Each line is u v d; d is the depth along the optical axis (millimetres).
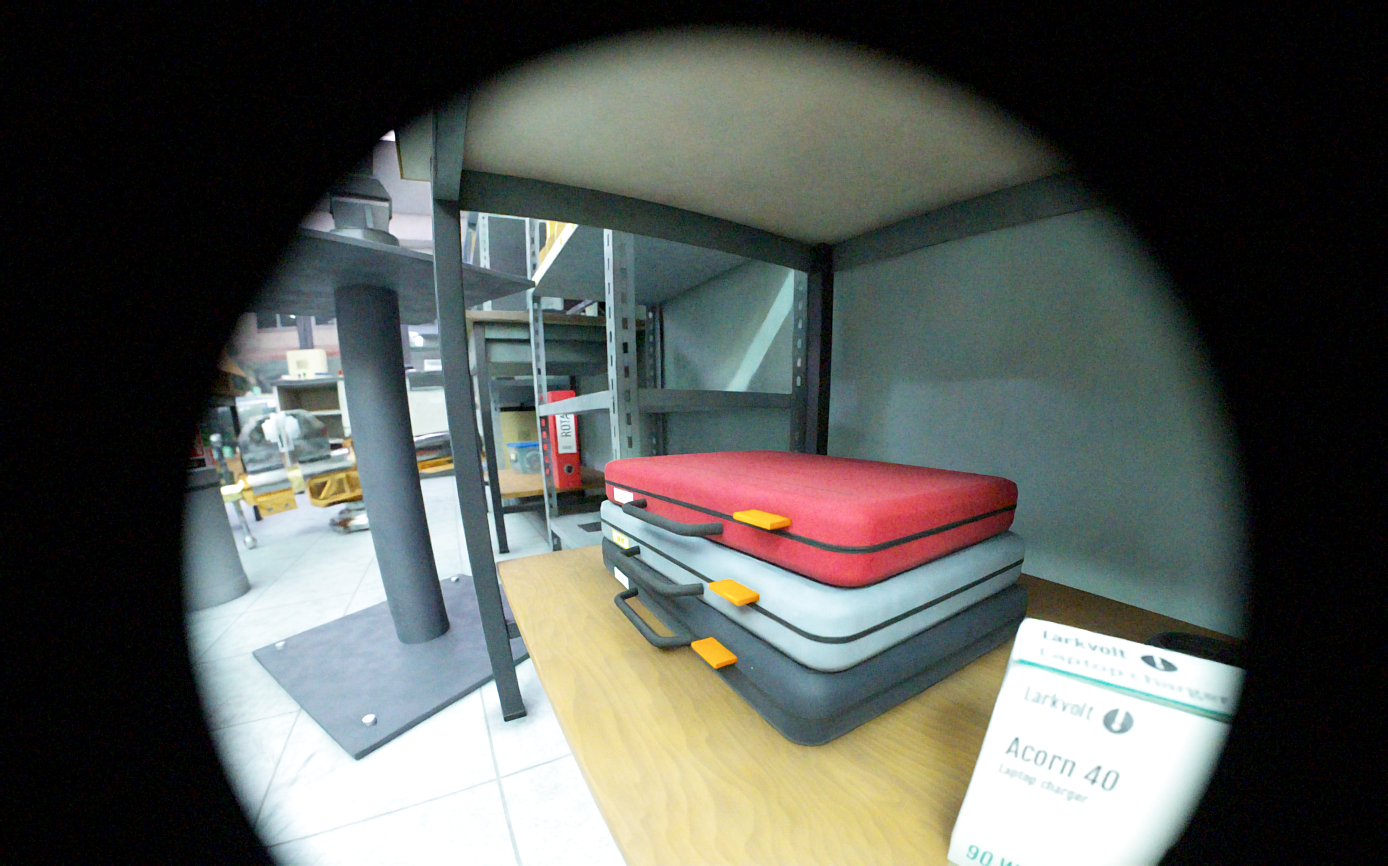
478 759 529
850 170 449
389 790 463
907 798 203
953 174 432
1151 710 108
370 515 708
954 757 227
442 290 425
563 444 1386
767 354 967
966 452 628
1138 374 418
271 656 709
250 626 848
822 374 754
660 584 313
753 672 260
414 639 787
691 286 1134
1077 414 486
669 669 322
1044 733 131
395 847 391
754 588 260
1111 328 430
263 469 1451
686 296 1205
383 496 698
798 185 492
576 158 419
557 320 1258
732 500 281
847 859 172
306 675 660
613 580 499
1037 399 525
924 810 195
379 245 476
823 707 227
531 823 441
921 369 662
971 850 158
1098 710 118
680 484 332
